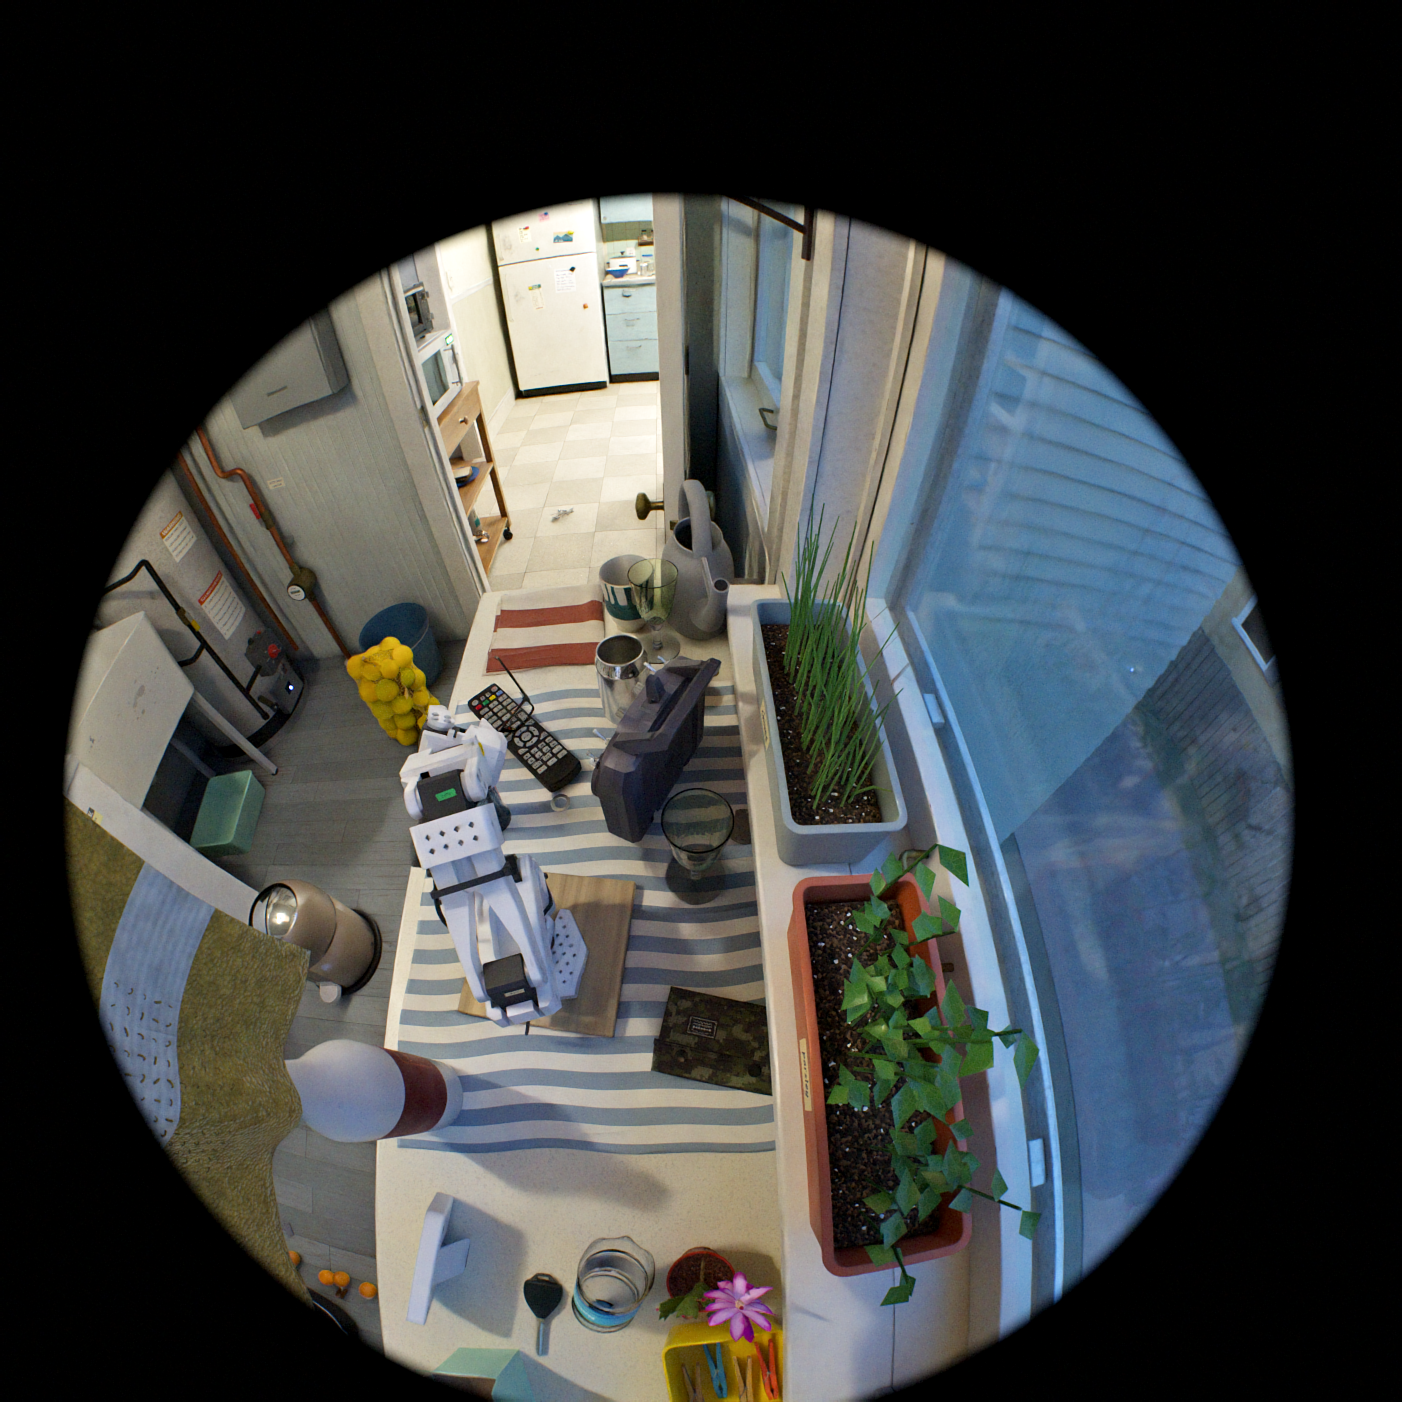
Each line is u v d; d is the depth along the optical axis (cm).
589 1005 51.2
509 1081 48.7
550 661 75.3
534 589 84.7
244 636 154.3
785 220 29.2
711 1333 33.7
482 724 45.1
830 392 39.6
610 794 51.3
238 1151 11.6
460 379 154.2
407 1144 45.1
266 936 14.4
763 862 46.8
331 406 115.2
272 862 159.4
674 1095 48.2
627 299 294.4
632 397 342.2
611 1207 42.9
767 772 50.6
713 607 61.1
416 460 136.5
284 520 146.2
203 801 159.0
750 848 60.8
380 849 161.6
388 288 88.6
